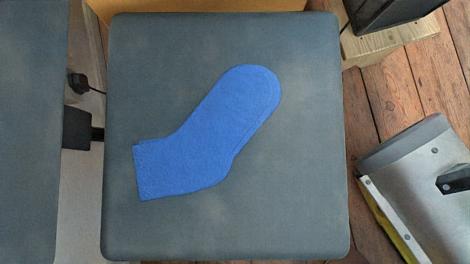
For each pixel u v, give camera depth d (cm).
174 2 63.1
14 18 31.0
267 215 50.8
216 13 55.4
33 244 33.2
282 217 50.8
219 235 50.5
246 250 50.3
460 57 102.6
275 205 51.0
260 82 53.0
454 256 65.4
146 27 54.6
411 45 103.1
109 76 54.1
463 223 63.7
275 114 52.8
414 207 68.8
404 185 68.8
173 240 50.4
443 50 102.9
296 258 51.0
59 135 37.8
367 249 95.5
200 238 50.4
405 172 68.2
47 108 35.7
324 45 54.2
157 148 51.7
